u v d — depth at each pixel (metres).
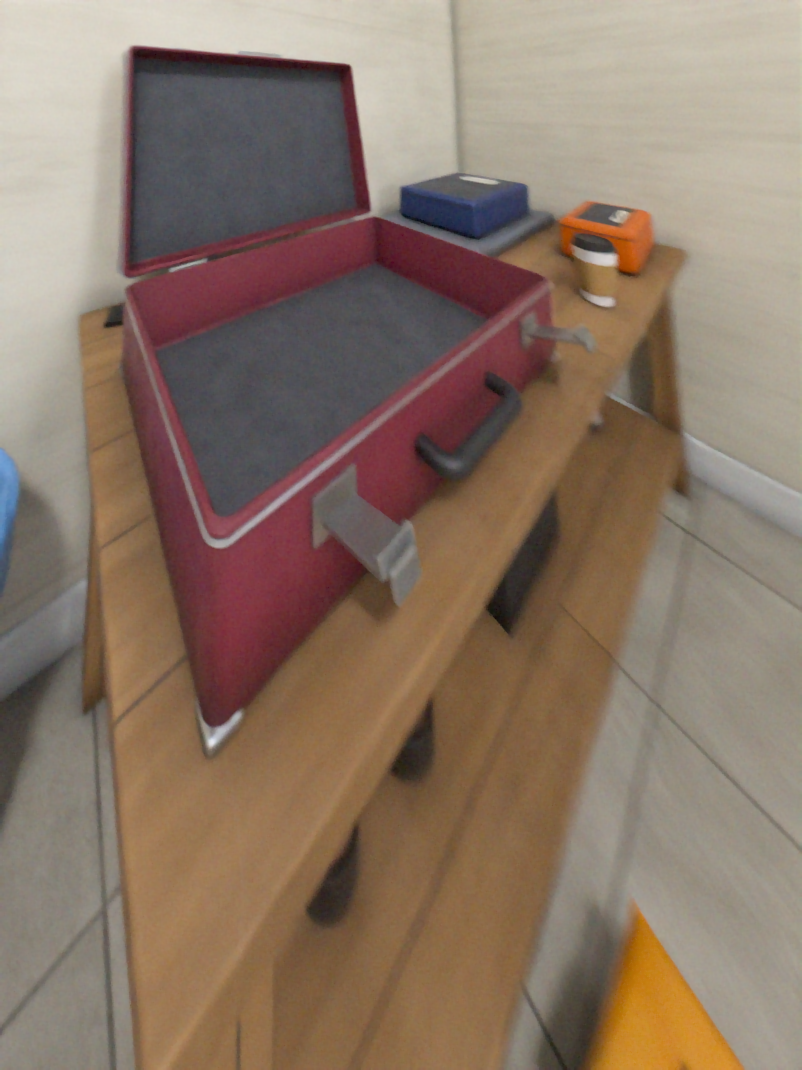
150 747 0.192
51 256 0.588
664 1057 0.267
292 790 0.179
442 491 0.317
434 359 0.468
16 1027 0.328
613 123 0.971
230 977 0.142
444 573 0.262
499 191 0.930
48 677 0.528
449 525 0.292
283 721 0.199
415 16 1.249
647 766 0.456
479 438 0.302
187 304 0.519
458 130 1.346
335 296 0.621
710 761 0.459
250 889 0.157
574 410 0.400
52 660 0.543
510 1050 0.320
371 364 0.459
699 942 0.360
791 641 0.561
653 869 0.395
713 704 0.503
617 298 0.628
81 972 0.349
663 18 0.901
